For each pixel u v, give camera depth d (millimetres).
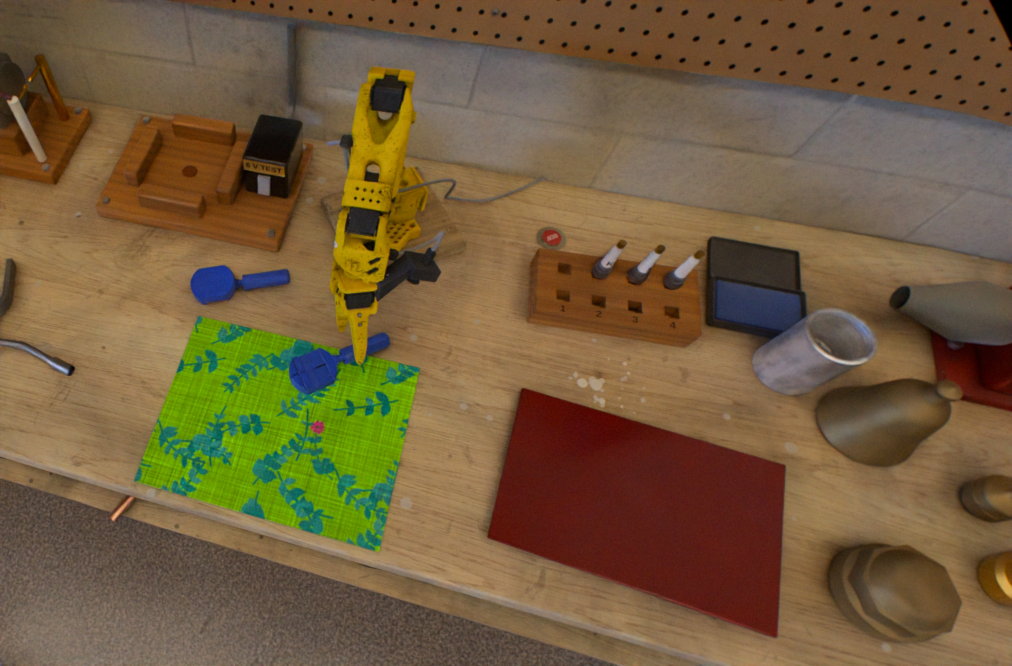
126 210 905
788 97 703
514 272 840
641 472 702
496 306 820
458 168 921
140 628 1555
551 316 781
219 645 1526
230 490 739
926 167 725
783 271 809
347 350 778
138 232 912
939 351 742
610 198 880
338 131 940
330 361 780
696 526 674
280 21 805
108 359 827
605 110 781
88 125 1007
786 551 671
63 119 983
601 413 735
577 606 662
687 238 843
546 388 767
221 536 1392
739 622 633
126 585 1601
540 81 772
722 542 666
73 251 906
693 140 782
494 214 882
